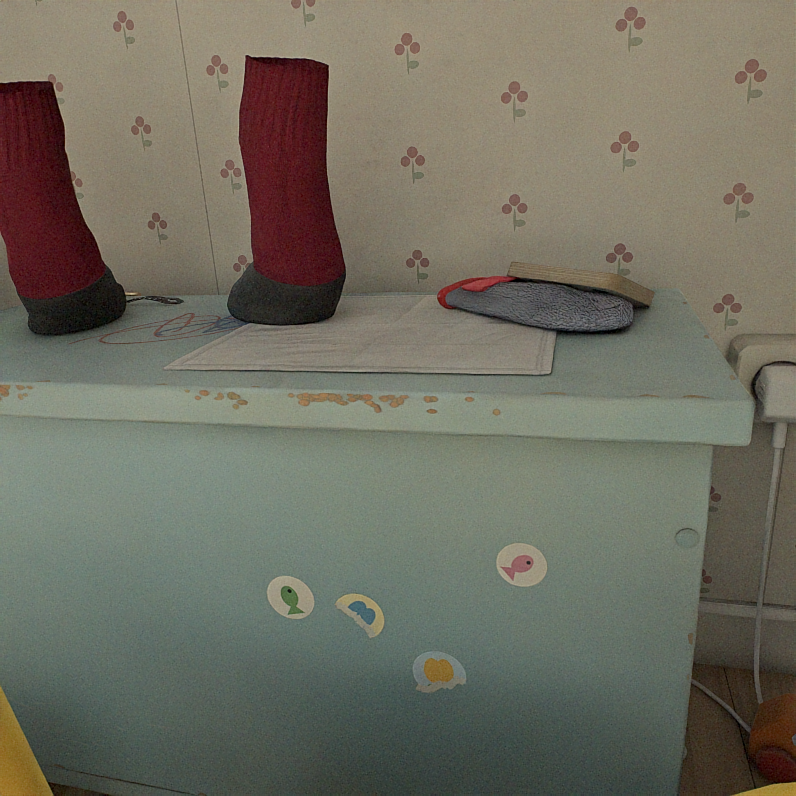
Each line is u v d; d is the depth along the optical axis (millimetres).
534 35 549
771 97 523
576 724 408
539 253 605
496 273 620
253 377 380
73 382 392
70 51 653
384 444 378
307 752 473
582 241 592
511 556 380
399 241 633
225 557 434
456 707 426
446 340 425
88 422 425
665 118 545
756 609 656
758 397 552
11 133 456
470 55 566
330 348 423
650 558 360
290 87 425
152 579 456
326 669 443
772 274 563
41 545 472
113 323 550
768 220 551
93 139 677
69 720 528
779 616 650
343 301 570
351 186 627
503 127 578
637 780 410
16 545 478
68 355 456
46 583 483
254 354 420
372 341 434
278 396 357
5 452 452
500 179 592
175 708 492
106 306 537
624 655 383
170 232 689
